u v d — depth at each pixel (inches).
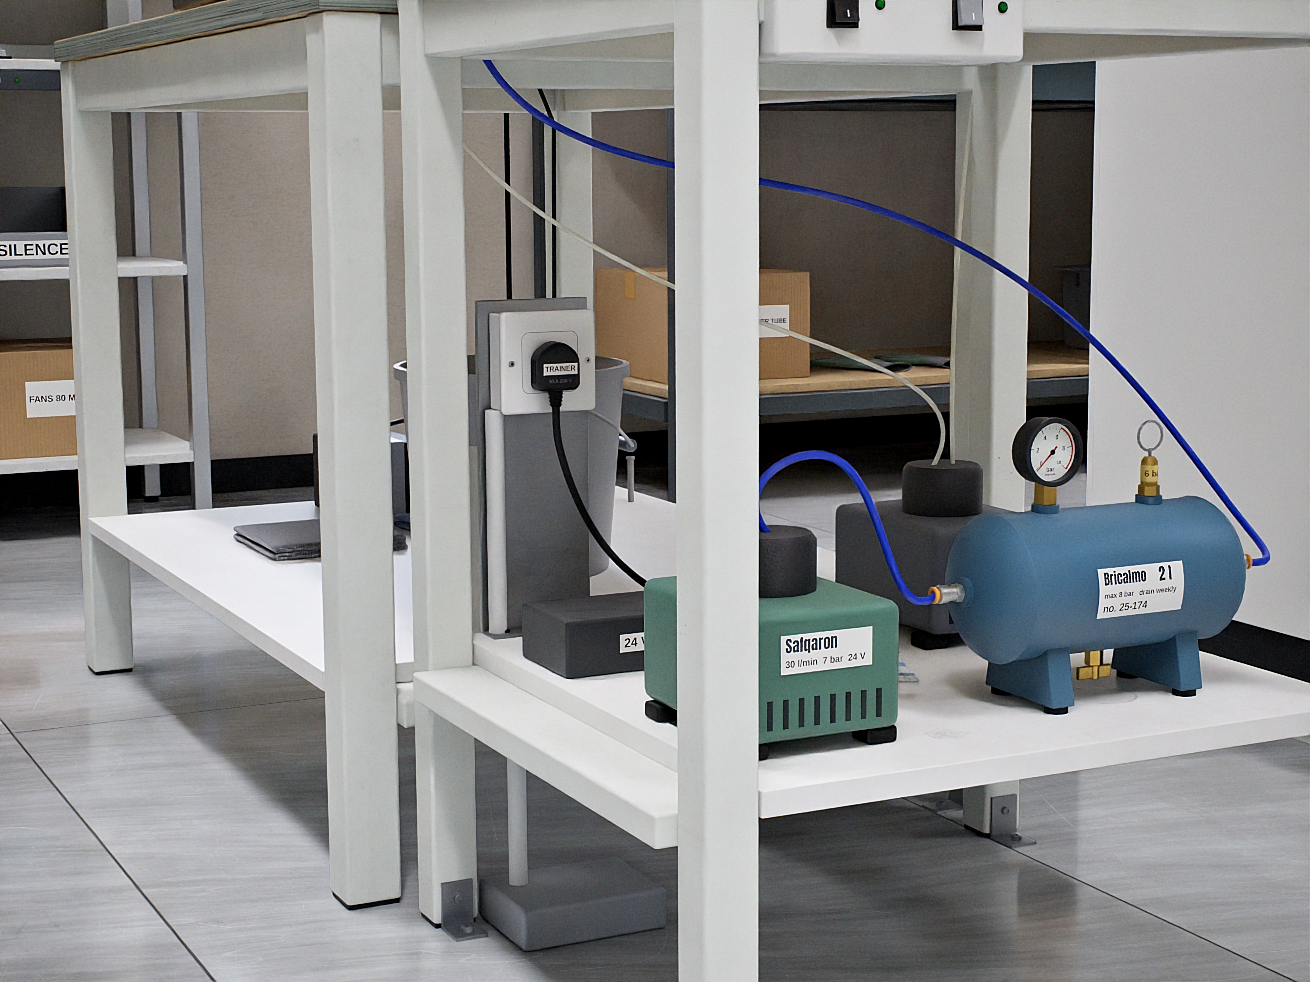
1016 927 73.36
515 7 62.61
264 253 169.30
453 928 73.26
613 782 59.06
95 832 84.37
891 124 191.97
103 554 109.36
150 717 101.71
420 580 72.29
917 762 58.17
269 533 99.85
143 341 163.61
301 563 96.14
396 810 75.59
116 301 108.06
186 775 92.10
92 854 81.70
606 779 59.35
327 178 71.79
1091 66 168.40
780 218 188.40
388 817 75.50
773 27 52.74
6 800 88.67
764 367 166.51
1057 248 201.22
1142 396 73.27
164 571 95.37
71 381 149.11
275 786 90.40
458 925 73.55
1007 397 80.72
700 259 53.09
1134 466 111.90
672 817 56.39
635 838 83.20
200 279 150.14
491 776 91.65
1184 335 107.76
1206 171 105.50
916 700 64.78
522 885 73.63
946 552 70.67
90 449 108.42
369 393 73.26
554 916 71.55
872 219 192.35
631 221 182.37
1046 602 61.73
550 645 68.53
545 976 69.24
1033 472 63.01
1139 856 80.68
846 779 56.68
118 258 159.71
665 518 107.46
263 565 95.73
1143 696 65.08
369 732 74.80
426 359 70.76
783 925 73.69
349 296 72.54
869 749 59.48
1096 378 114.17
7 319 161.61
